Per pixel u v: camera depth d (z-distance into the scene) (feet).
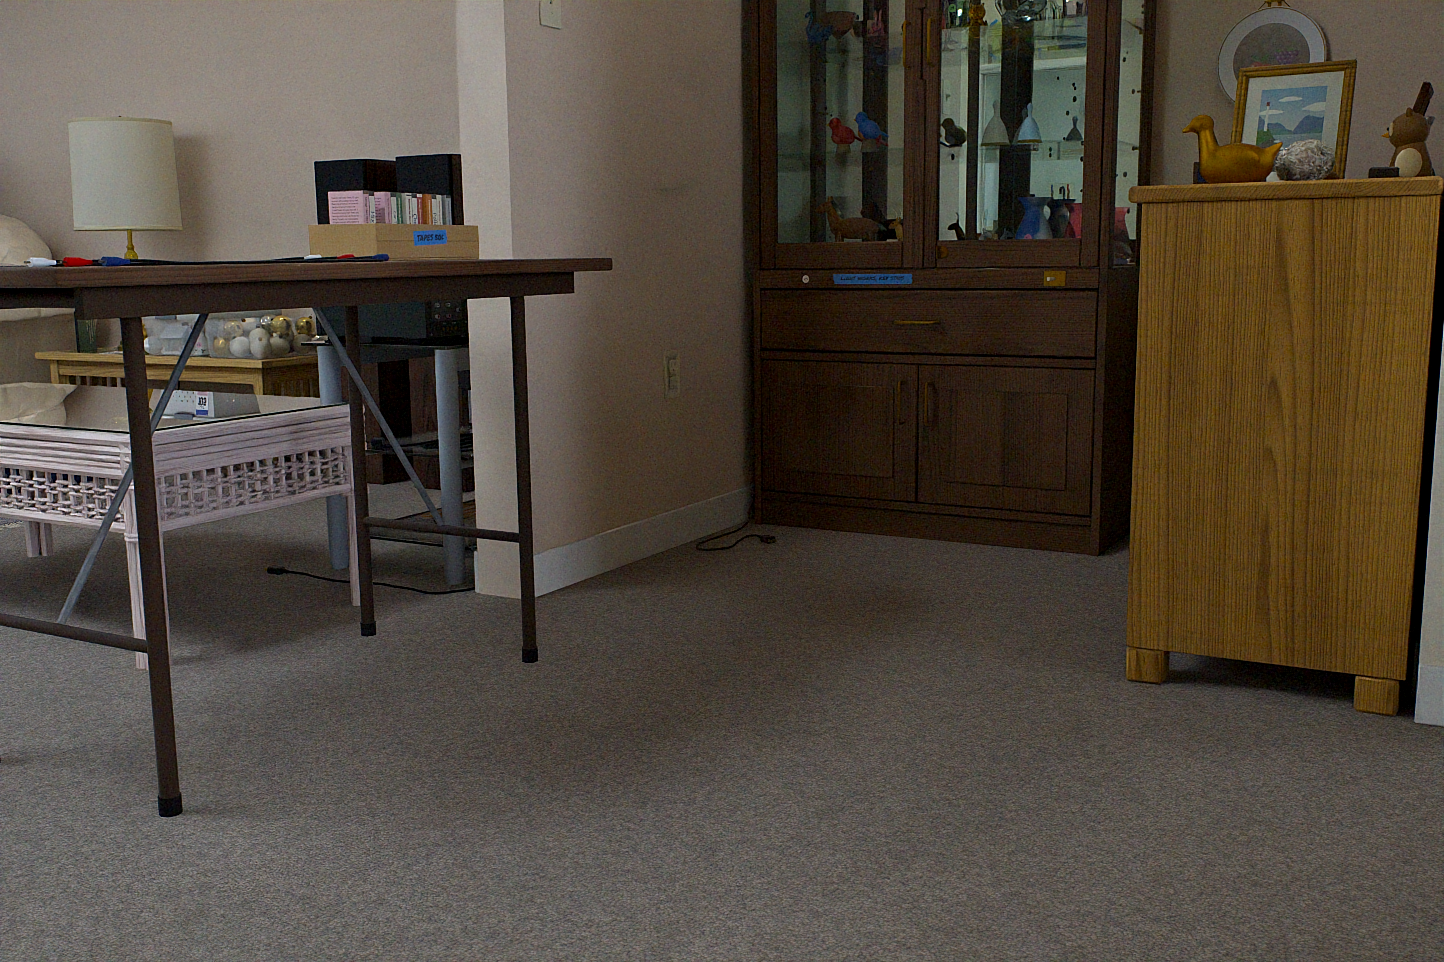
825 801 5.989
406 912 5.026
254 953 4.744
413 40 14.739
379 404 14.297
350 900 5.125
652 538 10.885
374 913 5.021
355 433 8.482
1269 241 6.902
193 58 16.365
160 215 15.827
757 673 7.818
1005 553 10.810
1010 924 4.878
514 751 6.640
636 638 8.560
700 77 11.100
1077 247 10.385
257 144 16.067
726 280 11.697
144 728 7.034
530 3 9.162
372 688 7.638
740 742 6.722
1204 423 7.184
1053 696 7.350
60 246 18.043
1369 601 6.923
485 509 9.619
